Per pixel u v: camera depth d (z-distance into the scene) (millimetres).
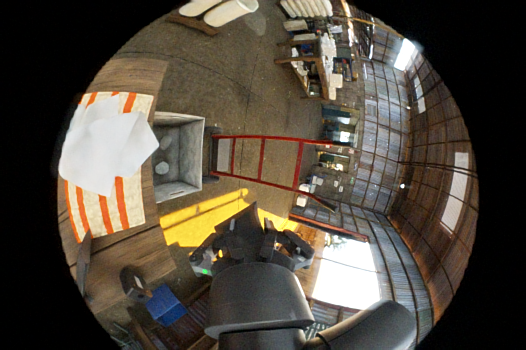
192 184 812
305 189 4417
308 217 4465
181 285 1070
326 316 1252
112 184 105
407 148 3876
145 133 143
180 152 817
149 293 142
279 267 82
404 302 900
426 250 1616
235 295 56
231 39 613
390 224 4350
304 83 2130
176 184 805
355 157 5633
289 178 3602
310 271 5152
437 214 1501
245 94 1227
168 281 905
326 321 1171
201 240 1298
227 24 400
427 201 2187
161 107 557
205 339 498
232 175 1067
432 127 1433
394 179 4738
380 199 5456
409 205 3427
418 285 1050
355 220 4432
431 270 1004
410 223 3036
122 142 104
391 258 2302
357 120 6465
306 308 57
